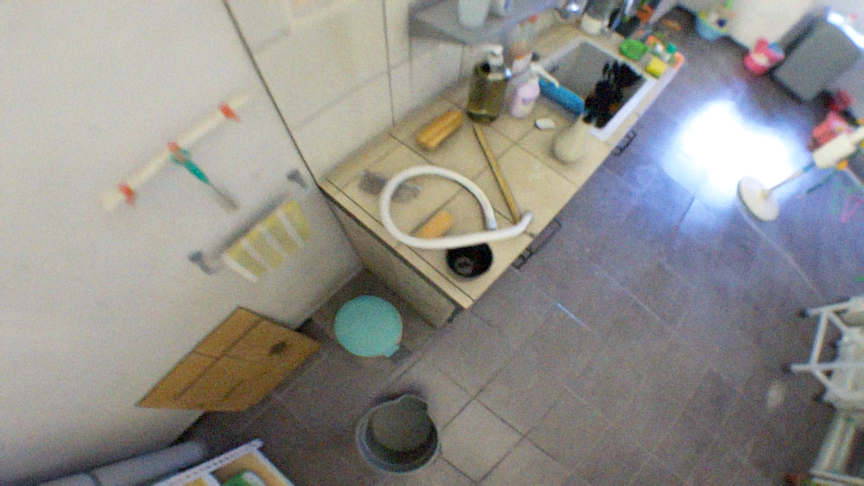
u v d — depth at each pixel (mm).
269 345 1117
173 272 597
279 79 475
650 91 944
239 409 1262
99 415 648
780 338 1448
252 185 619
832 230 1743
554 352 1449
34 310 358
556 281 1574
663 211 1735
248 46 389
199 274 670
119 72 283
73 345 466
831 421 1230
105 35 241
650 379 1394
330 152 725
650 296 1549
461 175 774
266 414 1317
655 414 1329
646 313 1516
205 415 1262
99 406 629
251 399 1264
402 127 843
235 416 1304
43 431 489
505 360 1436
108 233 415
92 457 722
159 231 503
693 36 2527
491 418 1340
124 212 419
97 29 230
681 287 1568
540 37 1019
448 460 1270
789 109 2238
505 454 1280
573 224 1687
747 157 1942
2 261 280
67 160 296
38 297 356
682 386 1375
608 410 1345
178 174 461
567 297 1545
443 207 760
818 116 2265
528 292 1552
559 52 989
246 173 583
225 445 1249
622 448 1274
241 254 631
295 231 722
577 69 1146
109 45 252
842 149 1132
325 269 1205
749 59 2345
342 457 1263
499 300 1537
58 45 209
